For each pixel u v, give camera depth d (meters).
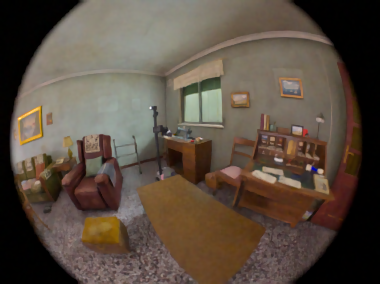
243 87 1.223
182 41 1.168
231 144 1.590
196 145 1.558
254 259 0.350
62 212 0.469
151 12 0.443
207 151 1.788
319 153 0.454
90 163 1.149
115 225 0.546
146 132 2.652
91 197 0.793
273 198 0.745
